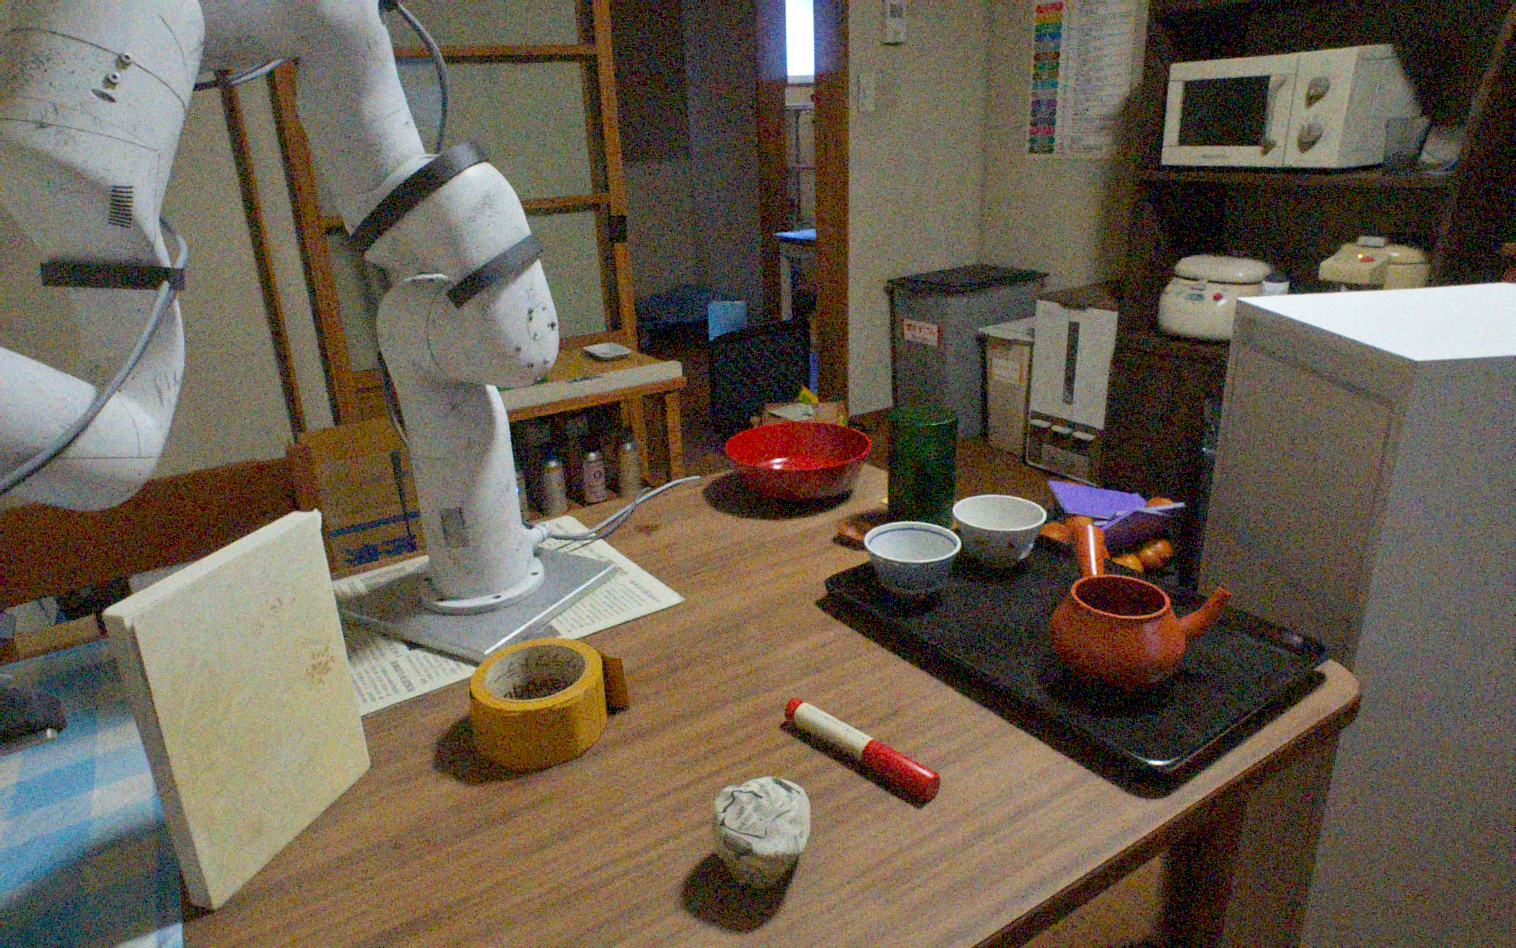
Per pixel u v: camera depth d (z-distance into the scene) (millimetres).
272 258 2500
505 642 868
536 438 2763
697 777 696
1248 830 1118
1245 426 1081
